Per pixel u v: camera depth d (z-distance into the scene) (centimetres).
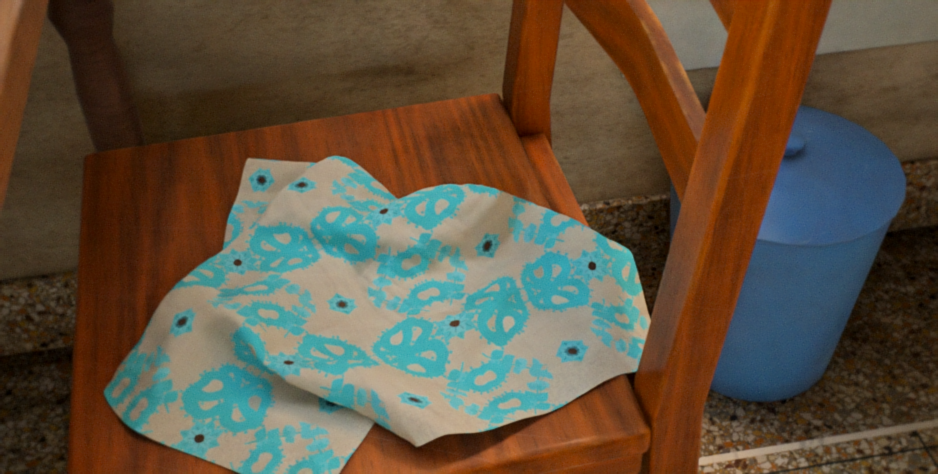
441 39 119.6
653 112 71.7
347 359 74.3
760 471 121.3
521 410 71.1
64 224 126.9
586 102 128.6
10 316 133.0
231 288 77.9
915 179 144.7
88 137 119.9
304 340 74.8
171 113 119.8
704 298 63.8
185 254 83.9
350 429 70.7
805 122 121.2
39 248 128.6
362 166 91.6
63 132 119.0
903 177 116.0
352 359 74.4
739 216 60.1
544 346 75.7
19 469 123.9
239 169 91.7
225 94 119.4
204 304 74.1
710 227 60.2
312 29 116.1
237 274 79.7
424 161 91.9
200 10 112.4
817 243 108.6
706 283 63.0
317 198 83.7
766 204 60.0
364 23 116.7
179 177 91.0
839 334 124.9
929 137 141.8
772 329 118.8
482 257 81.8
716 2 60.4
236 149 93.8
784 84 54.7
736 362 124.3
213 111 120.5
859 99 135.6
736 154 57.0
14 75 47.9
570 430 70.4
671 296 65.7
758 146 57.0
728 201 59.1
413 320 77.2
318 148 93.6
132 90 107.2
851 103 135.8
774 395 127.6
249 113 121.5
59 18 98.4
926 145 142.7
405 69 121.3
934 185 146.1
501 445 69.6
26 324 134.3
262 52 116.9
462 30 119.4
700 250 61.4
